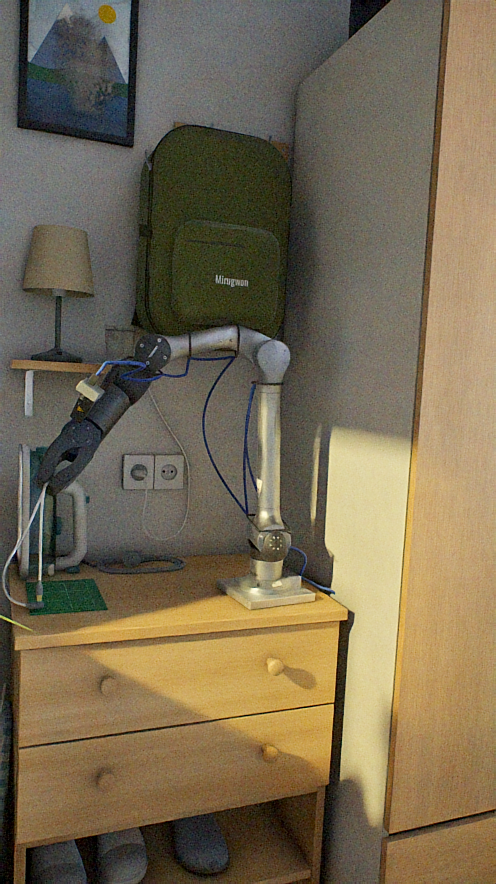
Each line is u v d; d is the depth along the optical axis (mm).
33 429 1441
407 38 1143
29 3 1347
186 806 1191
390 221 1183
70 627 1096
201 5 1480
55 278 1285
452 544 1145
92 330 1465
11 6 1344
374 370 1224
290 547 1306
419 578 1127
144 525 1552
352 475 1292
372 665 1213
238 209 1343
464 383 1121
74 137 1412
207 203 1318
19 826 1086
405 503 1126
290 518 1555
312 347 1463
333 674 1275
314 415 1449
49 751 1091
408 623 1128
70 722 1099
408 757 1157
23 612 1152
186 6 1469
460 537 1150
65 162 1411
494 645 1202
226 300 1316
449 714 1180
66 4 1372
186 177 1302
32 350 1424
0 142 1362
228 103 1525
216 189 1323
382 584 1187
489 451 1154
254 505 1648
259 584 1282
